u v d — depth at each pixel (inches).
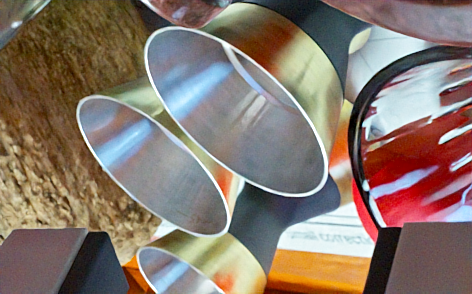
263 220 17.69
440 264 3.76
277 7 12.89
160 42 13.28
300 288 23.64
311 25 12.86
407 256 3.82
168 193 16.29
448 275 3.71
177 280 18.38
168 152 16.34
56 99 17.65
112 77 18.09
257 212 17.72
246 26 12.48
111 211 18.50
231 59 13.98
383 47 16.62
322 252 22.01
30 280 4.16
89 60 17.89
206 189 16.08
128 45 18.37
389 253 3.87
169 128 14.36
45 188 17.93
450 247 3.81
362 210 15.66
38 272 4.18
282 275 23.73
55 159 17.82
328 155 12.62
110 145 16.16
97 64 17.94
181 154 16.33
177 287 18.39
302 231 21.90
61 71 17.65
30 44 17.52
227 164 14.06
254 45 12.26
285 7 12.92
